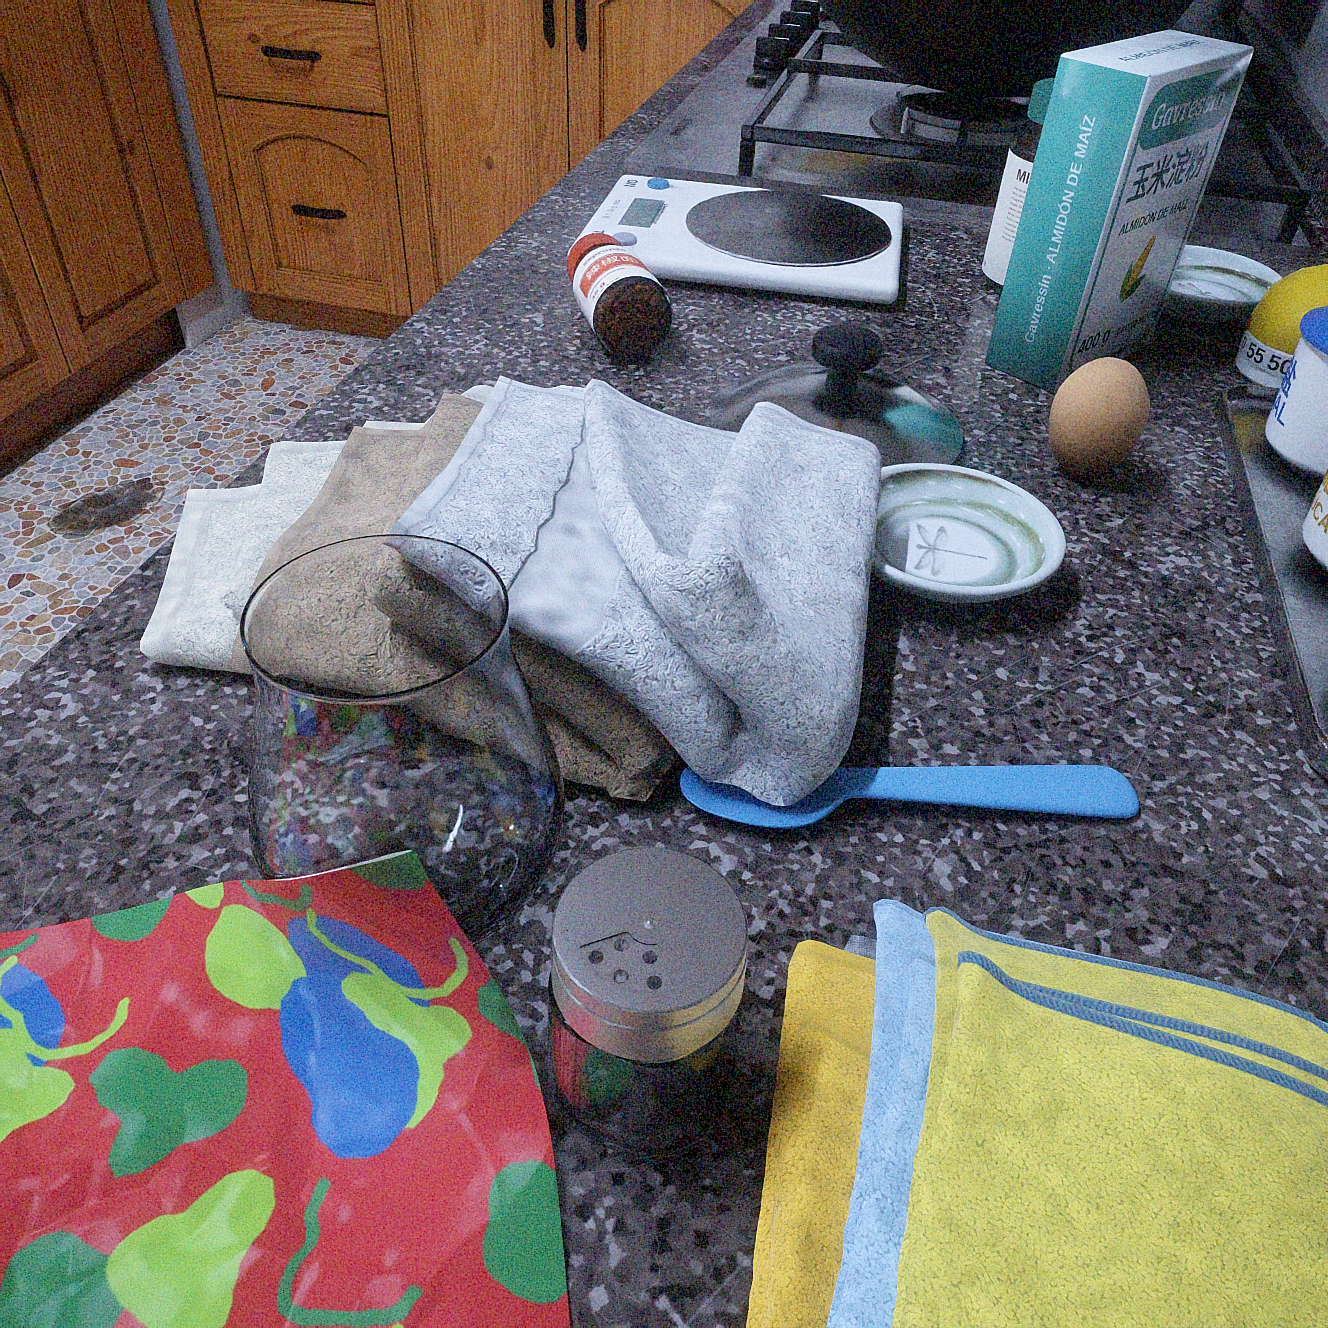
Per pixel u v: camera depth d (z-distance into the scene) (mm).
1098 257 547
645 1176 268
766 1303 226
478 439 376
